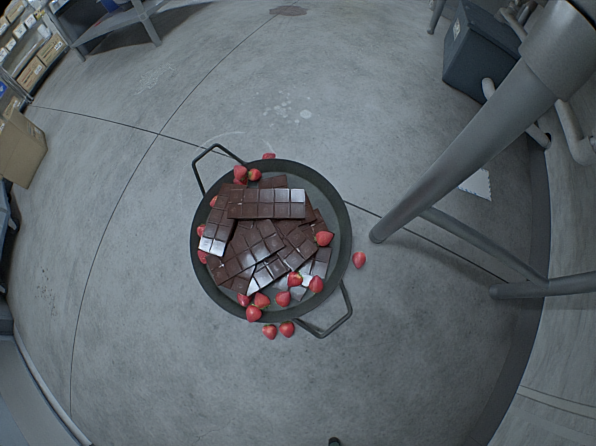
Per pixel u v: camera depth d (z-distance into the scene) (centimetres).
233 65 71.9
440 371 47.8
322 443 44.2
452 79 65.5
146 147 64.1
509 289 43.1
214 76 70.7
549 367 28.5
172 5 101.6
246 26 80.2
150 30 68.7
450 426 43.1
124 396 45.7
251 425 45.6
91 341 49.4
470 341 49.1
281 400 47.4
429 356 48.9
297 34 76.6
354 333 51.0
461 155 18.3
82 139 68.5
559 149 43.2
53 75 106.8
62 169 65.4
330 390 47.9
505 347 47.7
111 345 49.5
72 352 47.7
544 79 6.2
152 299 53.0
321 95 66.6
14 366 31.2
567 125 19.6
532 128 50.4
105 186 61.4
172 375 48.4
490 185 59.3
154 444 42.0
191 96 68.6
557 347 28.9
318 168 60.4
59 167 66.0
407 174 59.9
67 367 45.9
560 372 23.9
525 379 34.8
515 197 58.4
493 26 41.4
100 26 66.7
